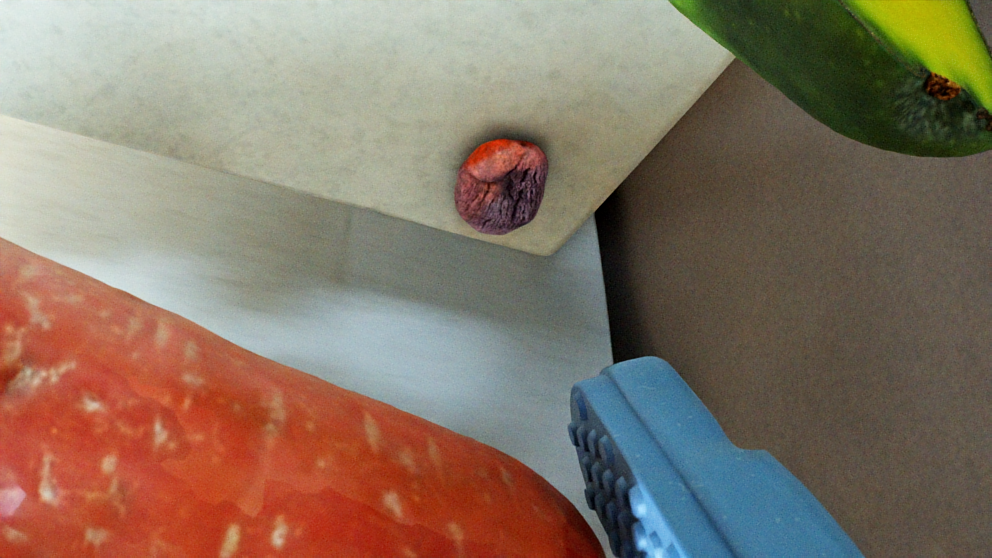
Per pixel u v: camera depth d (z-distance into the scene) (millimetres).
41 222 493
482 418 544
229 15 219
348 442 73
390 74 237
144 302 78
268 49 229
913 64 90
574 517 83
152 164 551
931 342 392
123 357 66
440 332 569
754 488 63
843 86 96
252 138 258
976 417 351
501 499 77
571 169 268
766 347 521
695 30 220
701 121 653
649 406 78
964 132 94
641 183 719
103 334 66
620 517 76
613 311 712
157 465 61
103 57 230
